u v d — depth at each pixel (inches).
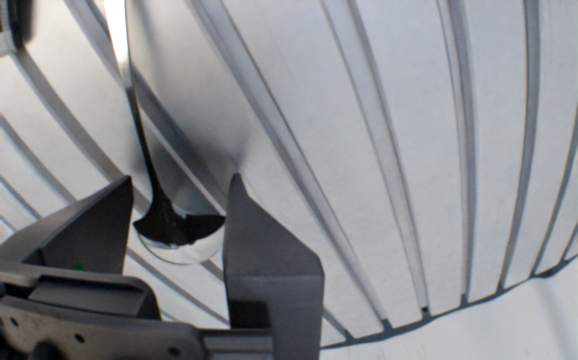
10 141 4.14
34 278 2.06
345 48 4.66
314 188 6.70
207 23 3.86
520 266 9.85
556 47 4.20
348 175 5.89
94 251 3.78
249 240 3.17
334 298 9.24
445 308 11.20
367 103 5.41
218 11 3.98
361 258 7.87
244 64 4.65
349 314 10.22
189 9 3.49
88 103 4.10
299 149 5.40
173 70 4.06
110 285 2.27
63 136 4.38
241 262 2.78
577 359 8.72
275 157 5.41
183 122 4.69
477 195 6.77
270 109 5.29
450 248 8.13
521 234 8.28
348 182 6.01
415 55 4.34
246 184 5.76
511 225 7.93
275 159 5.44
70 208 3.54
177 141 5.28
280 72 4.35
